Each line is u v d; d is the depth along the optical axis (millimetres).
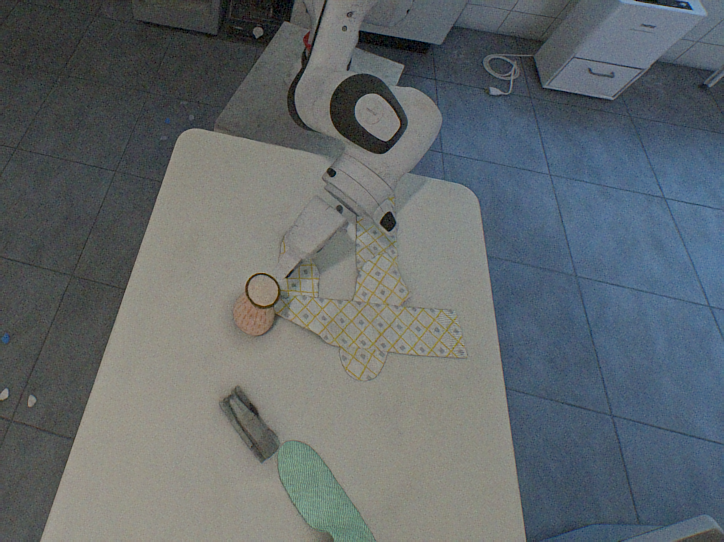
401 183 886
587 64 1924
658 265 1583
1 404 1277
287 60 1304
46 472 1189
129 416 643
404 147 611
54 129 1850
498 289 1515
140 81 2022
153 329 713
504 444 637
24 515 1137
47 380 1315
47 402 1283
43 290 1467
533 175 1790
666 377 1371
